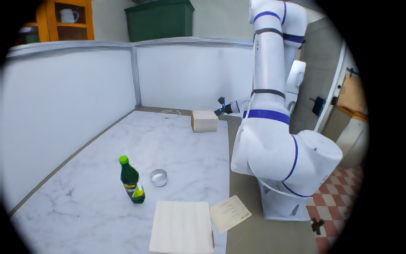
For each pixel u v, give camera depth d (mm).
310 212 977
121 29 1386
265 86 341
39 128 476
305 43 1079
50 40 502
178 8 1147
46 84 473
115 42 825
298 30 341
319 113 886
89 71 722
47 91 487
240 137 353
